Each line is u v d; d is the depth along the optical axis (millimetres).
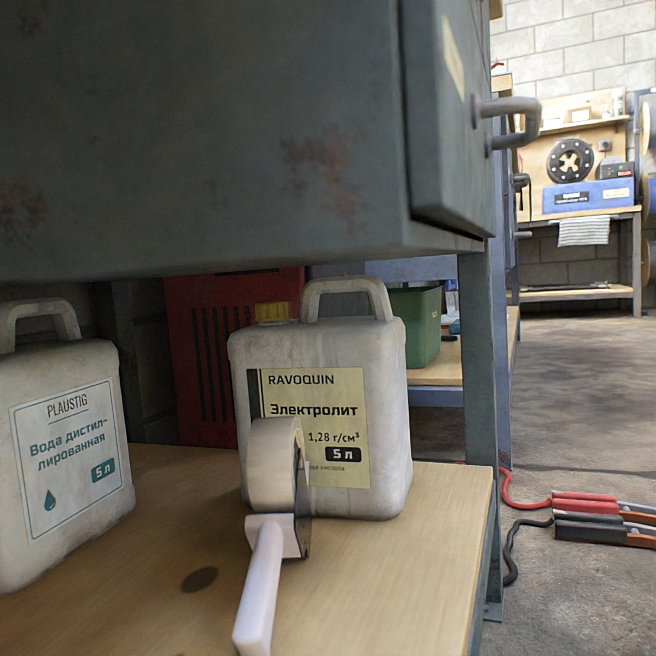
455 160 269
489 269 657
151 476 736
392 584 446
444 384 1221
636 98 3629
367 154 225
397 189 222
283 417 481
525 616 686
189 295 940
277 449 446
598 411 1534
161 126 260
